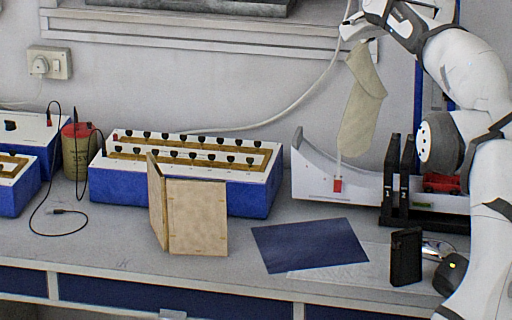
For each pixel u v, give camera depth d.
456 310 1.952
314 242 2.780
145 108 3.162
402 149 3.019
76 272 2.742
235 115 3.103
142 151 2.994
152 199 2.826
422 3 2.407
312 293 2.606
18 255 2.774
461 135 2.084
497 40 2.861
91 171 2.936
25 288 2.818
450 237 2.787
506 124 2.108
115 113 3.190
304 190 2.892
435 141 2.093
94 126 3.079
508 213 1.969
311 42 2.976
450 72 2.177
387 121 3.003
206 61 3.071
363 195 2.857
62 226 2.882
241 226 2.857
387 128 3.010
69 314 3.456
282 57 3.015
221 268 2.701
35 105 3.243
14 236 2.848
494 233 1.976
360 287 2.619
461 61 2.167
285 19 2.998
